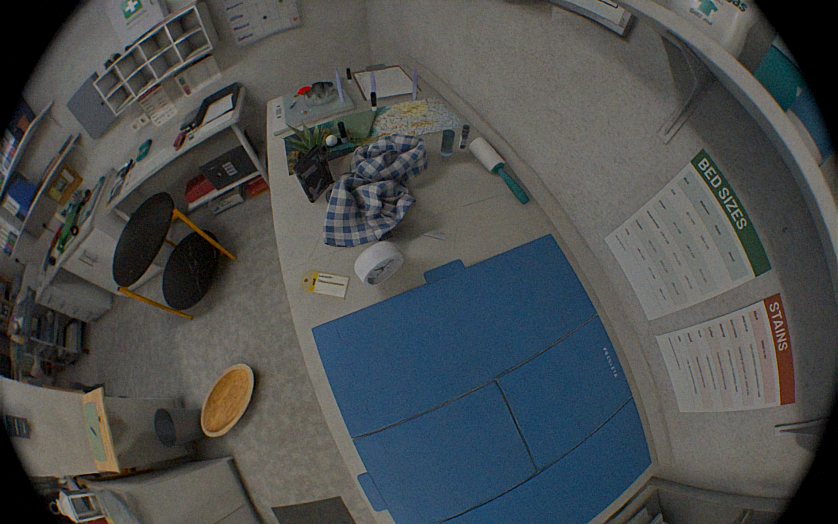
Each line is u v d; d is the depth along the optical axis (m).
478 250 0.541
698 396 0.257
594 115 0.339
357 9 0.936
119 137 0.717
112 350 1.129
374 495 0.347
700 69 0.091
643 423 0.387
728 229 0.174
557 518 0.315
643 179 0.306
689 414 0.276
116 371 1.069
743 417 0.137
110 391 0.983
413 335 0.465
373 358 0.447
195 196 1.305
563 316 0.483
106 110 0.476
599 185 0.409
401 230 0.554
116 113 0.505
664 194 0.274
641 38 0.159
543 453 0.378
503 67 0.477
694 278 0.258
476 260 0.531
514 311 0.486
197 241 1.344
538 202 0.596
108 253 0.892
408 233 0.551
